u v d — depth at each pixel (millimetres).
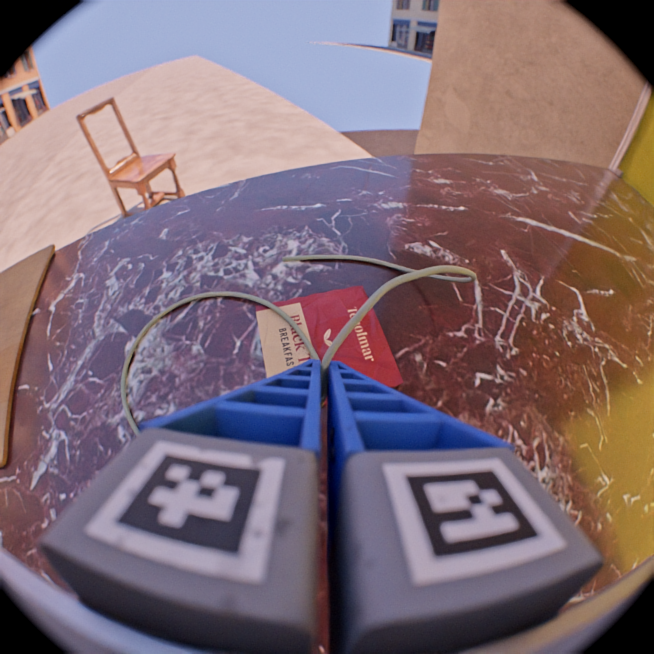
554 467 113
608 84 410
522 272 189
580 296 180
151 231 206
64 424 118
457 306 168
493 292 176
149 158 1342
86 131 988
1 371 127
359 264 184
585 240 228
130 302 165
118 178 1226
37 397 125
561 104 617
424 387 139
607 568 75
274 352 145
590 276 195
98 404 127
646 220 314
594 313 171
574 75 500
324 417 130
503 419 129
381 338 150
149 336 151
